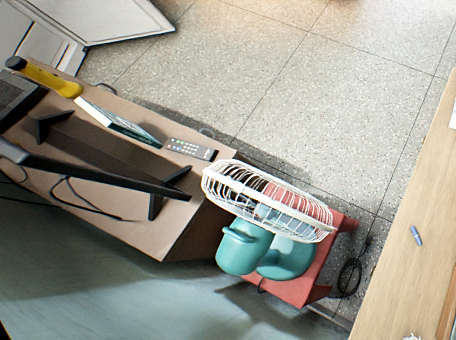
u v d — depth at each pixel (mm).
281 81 1724
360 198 1424
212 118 1615
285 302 1078
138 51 1821
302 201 983
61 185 907
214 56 1806
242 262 622
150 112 1021
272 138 1563
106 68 1762
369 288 606
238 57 1803
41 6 1502
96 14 1612
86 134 983
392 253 635
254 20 1940
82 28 1665
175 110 1636
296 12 1972
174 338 583
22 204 871
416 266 624
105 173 582
